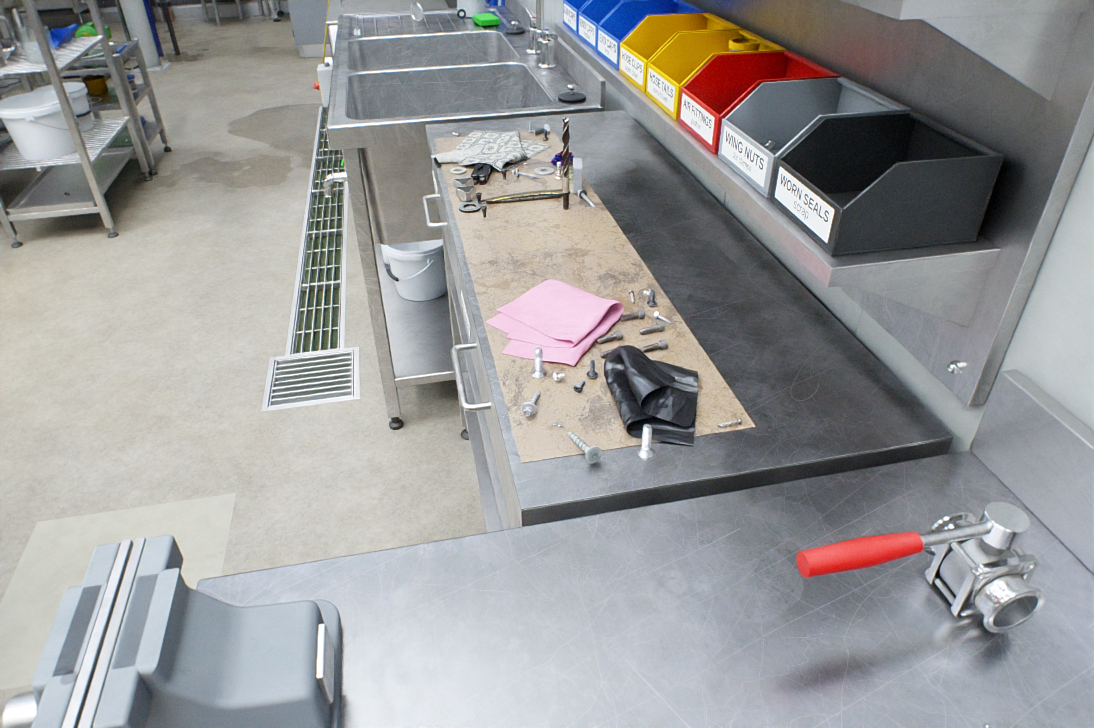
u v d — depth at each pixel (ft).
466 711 1.775
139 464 6.835
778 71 3.244
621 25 4.316
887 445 2.535
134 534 6.133
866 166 2.553
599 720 1.753
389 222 6.129
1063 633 1.922
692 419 2.616
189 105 16.383
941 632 1.933
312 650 1.663
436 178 4.835
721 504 2.321
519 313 3.244
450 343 7.362
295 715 1.592
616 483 2.402
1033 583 2.055
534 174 4.620
